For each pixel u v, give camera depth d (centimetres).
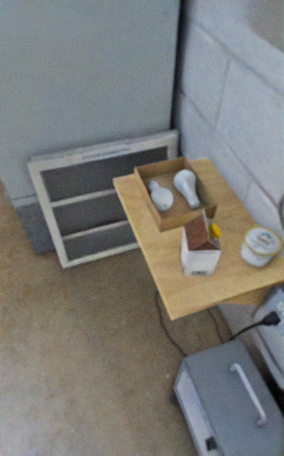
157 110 102.3
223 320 118.7
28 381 104.5
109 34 80.7
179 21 92.2
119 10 77.4
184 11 88.2
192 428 90.7
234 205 84.2
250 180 79.1
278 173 68.2
